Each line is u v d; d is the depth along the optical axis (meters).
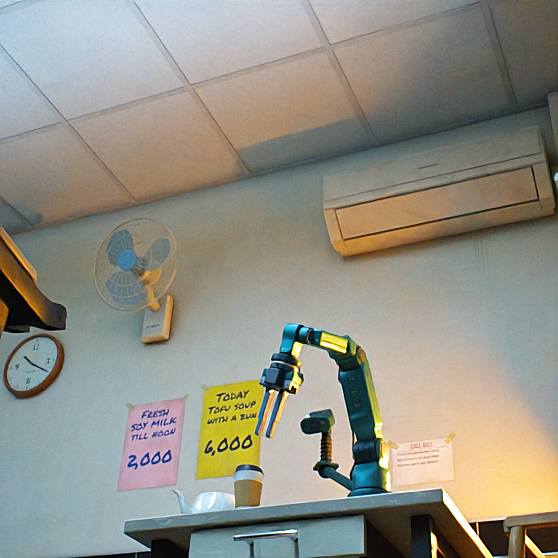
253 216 3.987
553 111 3.545
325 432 2.576
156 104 3.763
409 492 1.731
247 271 3.829
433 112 3.730
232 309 3.749
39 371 3.965
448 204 3.402
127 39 3.476
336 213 3.538
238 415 3.454
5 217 4.465
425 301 3.398
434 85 3.605
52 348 4.009
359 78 3.591
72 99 3.760
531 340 3.141
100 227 4.350
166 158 4.044
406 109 3.723
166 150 3.999
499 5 3.265
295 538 1.775
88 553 3.390
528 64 3.492
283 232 3.866
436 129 3.807
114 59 3.564
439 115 3.743
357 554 1.722
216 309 3.784
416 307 3.399
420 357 3.278
